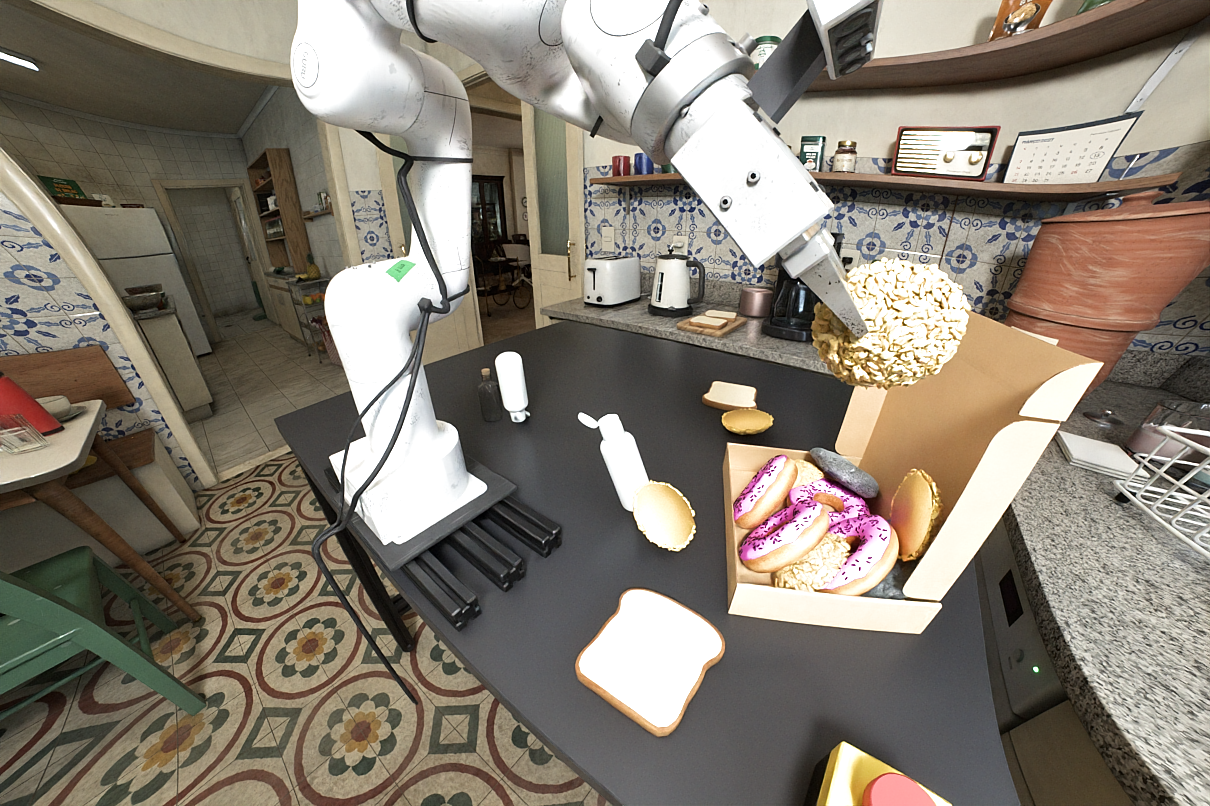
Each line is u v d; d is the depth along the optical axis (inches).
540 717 10.74
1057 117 31.25
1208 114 27.58
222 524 62.16
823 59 6.04
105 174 129.73
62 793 29.69
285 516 65.49
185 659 39.57
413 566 14.64
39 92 111.55
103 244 120.14
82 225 115.43
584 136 67.01
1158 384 33.10
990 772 8.39
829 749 9.41
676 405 30.02
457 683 41.32
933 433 13.72
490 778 32.43
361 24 8.51
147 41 48.19
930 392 14.21
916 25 34.55
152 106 117.76
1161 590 12.95
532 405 30.17
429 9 7.51
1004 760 8.59
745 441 25.19
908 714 9.93
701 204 59.80
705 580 15.48
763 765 9.25
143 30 47.76
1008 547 19.03
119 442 55.93
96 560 35.36
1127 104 29.02
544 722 10.61
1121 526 16.07
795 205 6.47
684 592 14.98
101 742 32.33
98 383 53.04
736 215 7.13
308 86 8.91
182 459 66.61
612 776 9.24
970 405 11.66
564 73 9.53
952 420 12.60
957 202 39.26
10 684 25.56
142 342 57.07
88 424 38.74
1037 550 15.12
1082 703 10.15
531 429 26.83
